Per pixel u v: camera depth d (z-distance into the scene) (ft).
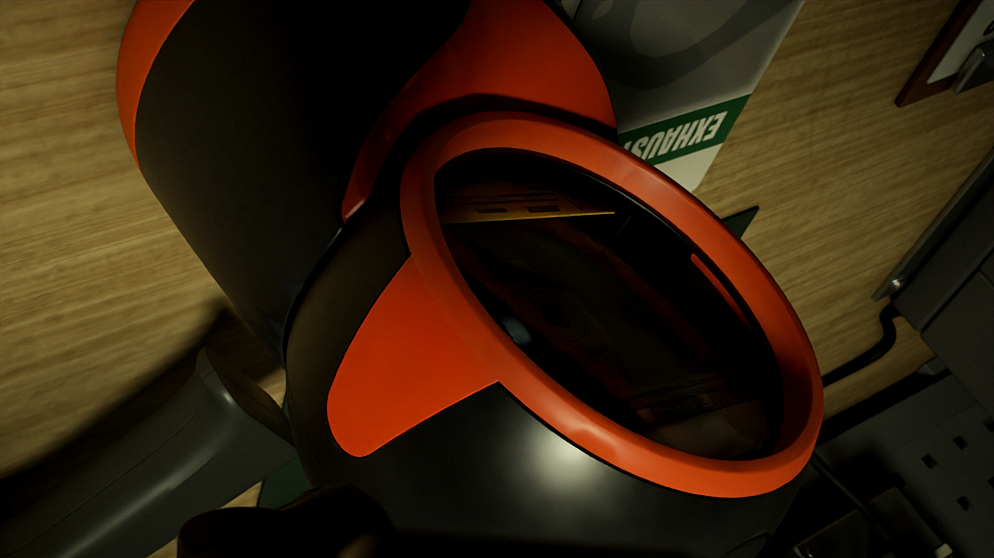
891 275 2.373
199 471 1.033
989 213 2.236
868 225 2.060
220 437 1.016
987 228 2.248
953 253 2.323
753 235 1.785
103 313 1.040
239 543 0.366
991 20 1.618
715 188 1.573
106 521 1.031
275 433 1.058
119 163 0.908
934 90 1.707
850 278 2.245
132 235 0.981
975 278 2.301
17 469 1.152
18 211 0.887
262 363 1.259
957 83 1.694
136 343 1.102
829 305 2.306
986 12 1.587
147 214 0.972
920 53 1.612
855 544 2.596
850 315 2.450
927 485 2.971
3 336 0.988
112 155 0.898
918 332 2.935
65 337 1.036
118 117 0.871
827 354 2.592
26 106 0.815
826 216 1.903
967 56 1.670
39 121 0.832
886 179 1.929
